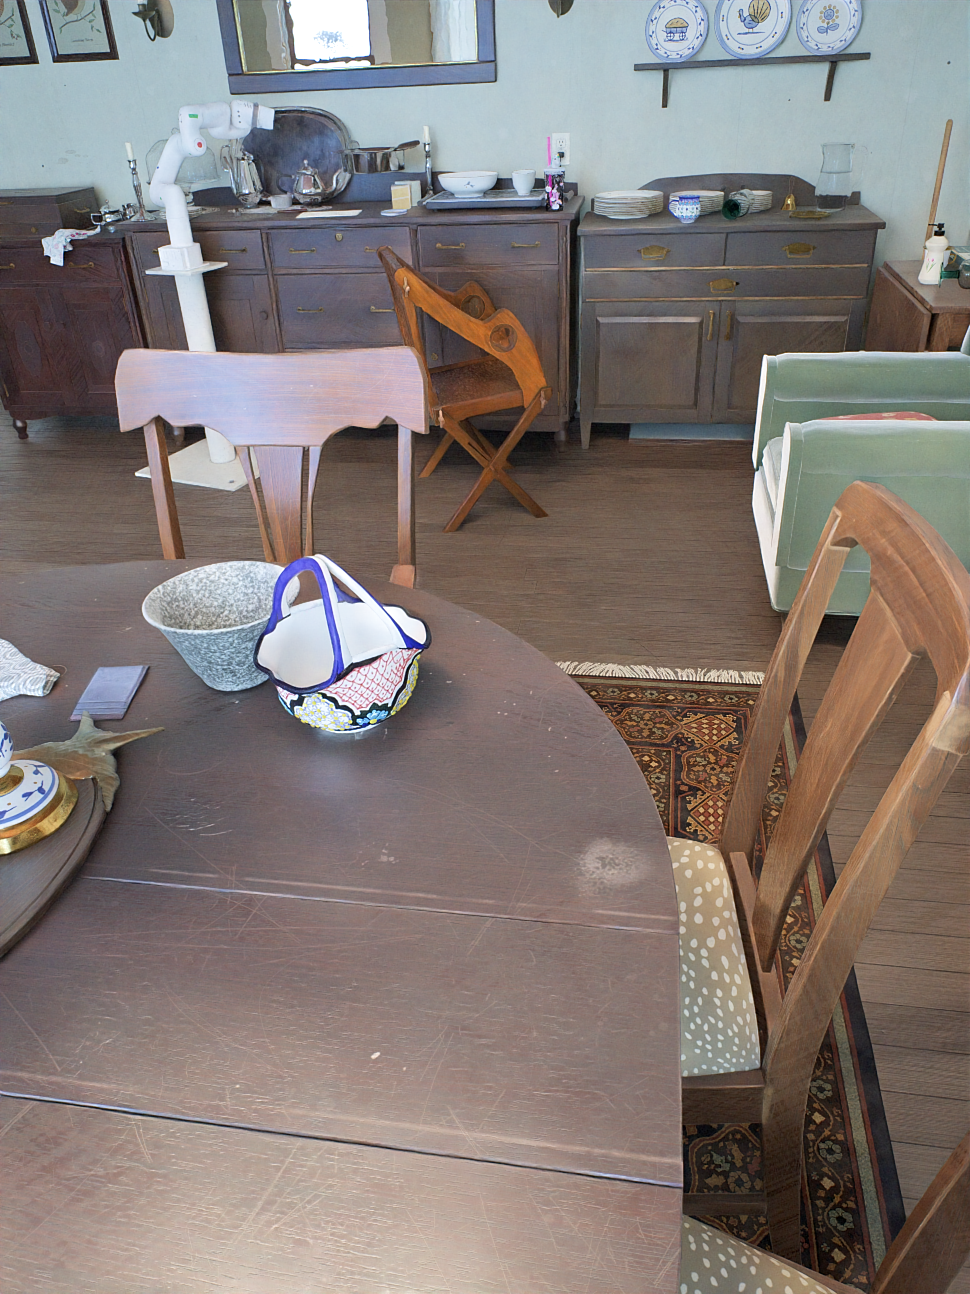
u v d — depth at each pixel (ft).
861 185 12.259
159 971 2.581
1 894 2.789
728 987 3.530
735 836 4.238
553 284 11.871
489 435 13.784
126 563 4.788
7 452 14.051
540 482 12.151
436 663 3.858
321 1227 1.989
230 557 10.637
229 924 2.714
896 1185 4.439
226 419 5.241
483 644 3.969
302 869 2.888
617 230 11.499
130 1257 1.954
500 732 3.440
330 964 2.577
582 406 12.753
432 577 10.007
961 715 2.439
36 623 4.290
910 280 10.155
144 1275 1.923
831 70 11.508
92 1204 2.050
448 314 9.877
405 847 2.951
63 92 13.245
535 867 2.854
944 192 12.150
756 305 11.754
